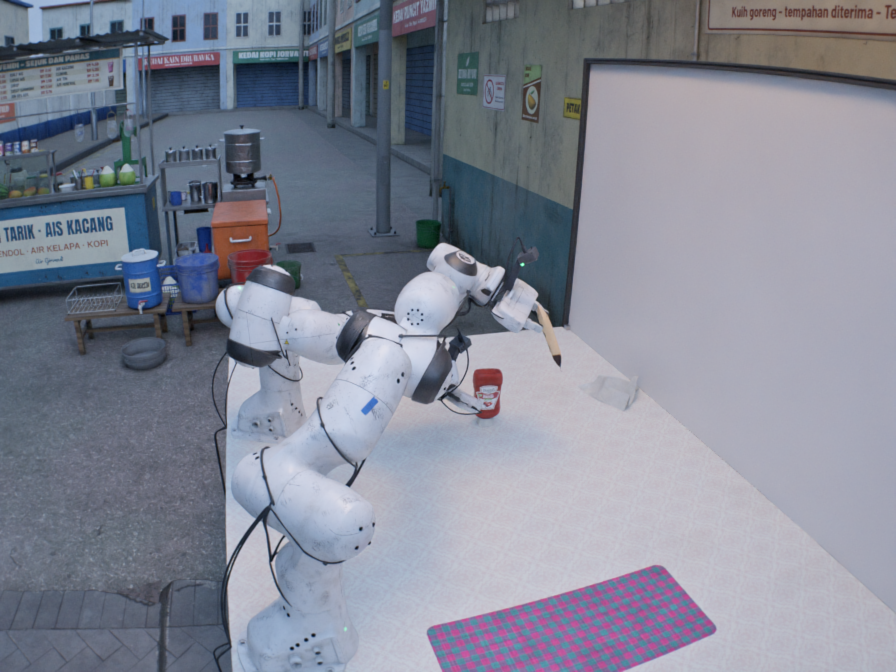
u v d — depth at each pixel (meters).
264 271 1.243
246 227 4.248
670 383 1.844
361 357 0.984
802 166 1.262
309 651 0.943
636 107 1.875
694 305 1.706
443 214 6.703
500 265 5.275
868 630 0.992
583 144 2.210
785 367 1.375
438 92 6.315
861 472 1.145
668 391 1.856
